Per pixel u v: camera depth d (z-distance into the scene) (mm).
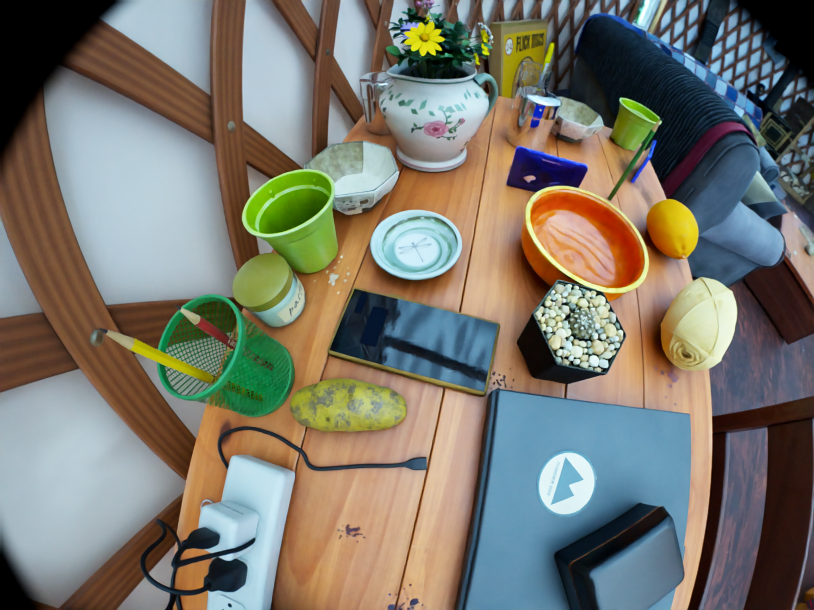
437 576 208
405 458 243
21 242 76
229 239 372
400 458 242
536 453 222
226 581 148
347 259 309
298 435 246
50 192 88
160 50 130
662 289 312
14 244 70
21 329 91
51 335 120
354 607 195
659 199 380
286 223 288
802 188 1936
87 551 136
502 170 371
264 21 228
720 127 515
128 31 83
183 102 183
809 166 1727
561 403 236
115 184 164
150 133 179
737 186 594
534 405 235
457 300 295
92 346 159
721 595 698
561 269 246
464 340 268
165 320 258
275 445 242
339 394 226
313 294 294
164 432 255
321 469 233
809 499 142
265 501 195
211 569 148
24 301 99
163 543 232
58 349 128
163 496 271
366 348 264
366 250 315
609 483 212
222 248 362
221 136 252
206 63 194
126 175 173
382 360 260
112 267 190
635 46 787
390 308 278
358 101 556
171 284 280
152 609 192
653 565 148
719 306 212
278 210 269
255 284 235
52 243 103
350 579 204
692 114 601
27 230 78
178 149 226
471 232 326
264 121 349
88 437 171
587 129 363
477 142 396
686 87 593
